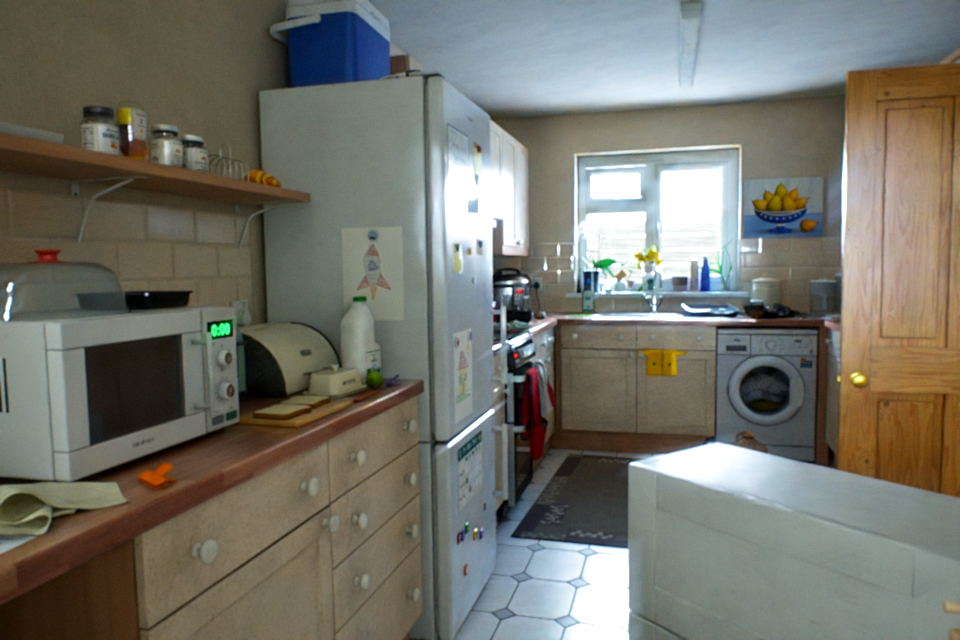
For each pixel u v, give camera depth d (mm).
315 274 2315
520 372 3574
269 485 1395
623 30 3362
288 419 1577
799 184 4806
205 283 2094
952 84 2635
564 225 5273
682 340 4553
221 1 2168
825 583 1347
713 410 4536
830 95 4706
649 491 1701
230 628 1281
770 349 4404
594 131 5160
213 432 1512
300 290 2334
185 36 2009
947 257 2696
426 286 2219
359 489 1799
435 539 2290
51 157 1306
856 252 2768
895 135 2704
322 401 1736
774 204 4858
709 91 4565
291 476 1476
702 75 4177
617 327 4656
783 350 4401
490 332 2739
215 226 2138
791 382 4364
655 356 4602
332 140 2262
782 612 1427
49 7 1565
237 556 1292
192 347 1395
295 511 1493
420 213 2202
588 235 5251
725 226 5125
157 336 1300
